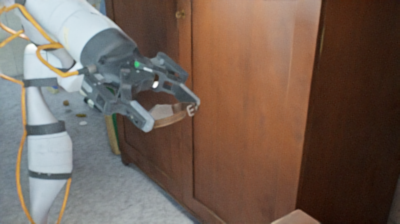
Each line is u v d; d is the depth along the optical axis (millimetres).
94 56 554
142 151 2105
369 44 1182
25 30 750
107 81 552
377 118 1365
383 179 1561
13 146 2544
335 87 1165
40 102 920
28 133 918
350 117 1268
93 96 523
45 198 932
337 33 1081
